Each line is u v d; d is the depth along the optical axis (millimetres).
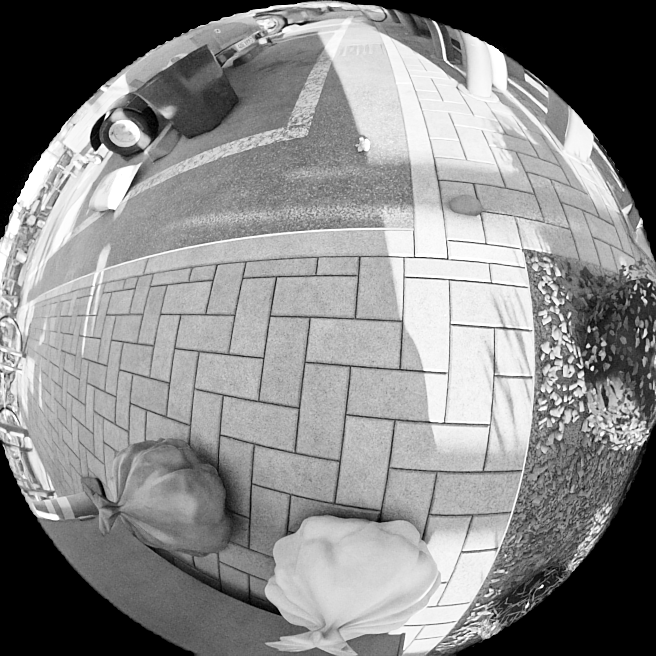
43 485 1012
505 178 517
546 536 322
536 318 449
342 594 251
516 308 465
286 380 567
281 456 537
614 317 263
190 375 639
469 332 487
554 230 459
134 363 715
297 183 672
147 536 354
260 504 525
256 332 608
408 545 305
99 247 983
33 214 2372
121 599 189
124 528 541
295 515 501
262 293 625
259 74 1019
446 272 520
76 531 347
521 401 429
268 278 629
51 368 987
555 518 333
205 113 795
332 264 592
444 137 588
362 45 901
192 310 677
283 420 551
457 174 555
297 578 306
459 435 453
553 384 413
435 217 549
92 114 639
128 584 282
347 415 525
